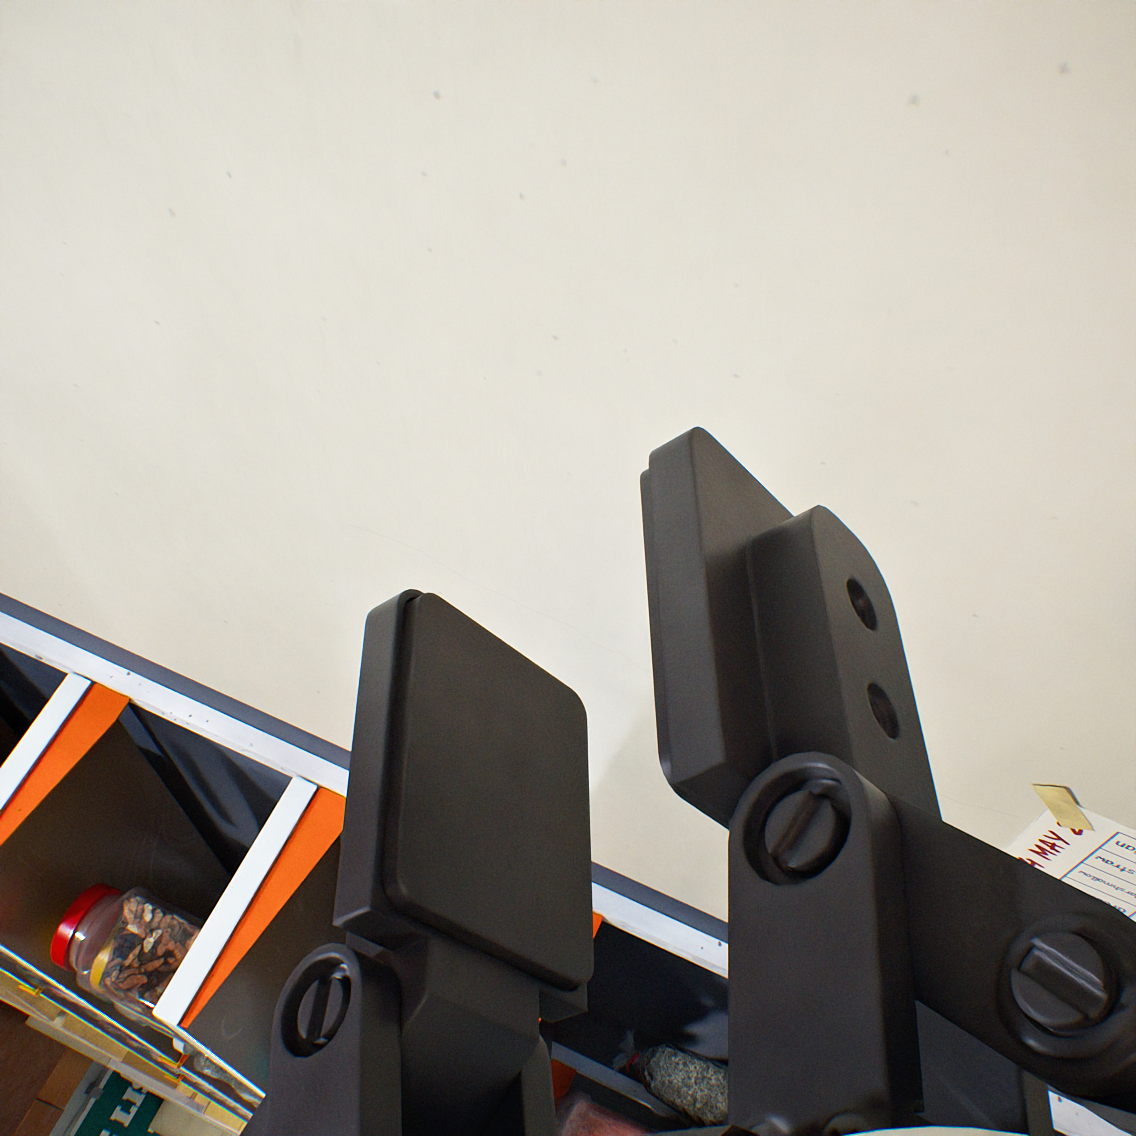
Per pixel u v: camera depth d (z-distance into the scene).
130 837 1.705
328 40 0.530
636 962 1.556
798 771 0.101
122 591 1.237
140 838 1.735
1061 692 0.690
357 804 0.130
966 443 0.564
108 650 1.428
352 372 0.733
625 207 0.535
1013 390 0.526
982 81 0.420
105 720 1.440
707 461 0.127
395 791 0.129
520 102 0.513
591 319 0.604
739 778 0.105
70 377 0.898
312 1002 0.124
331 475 0.849
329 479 0.855
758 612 0.120
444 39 0.503
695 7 0.443
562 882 0.143
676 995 1.605
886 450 0.590
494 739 0.144
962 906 0.093
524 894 0.137
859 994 0.088
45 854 1.509
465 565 0.873
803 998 0.091
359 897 0.123
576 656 0.916
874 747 0.110
